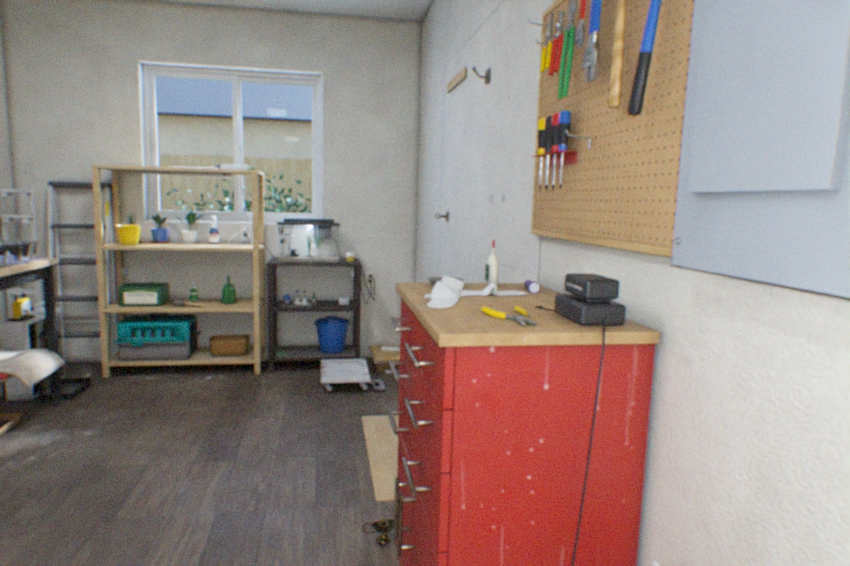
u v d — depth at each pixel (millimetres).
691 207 940
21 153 3844
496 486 1173
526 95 1978
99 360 4114
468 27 2784
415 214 4325
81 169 3916
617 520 1231
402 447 1726
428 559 1291
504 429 1158
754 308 926
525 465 1177
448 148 3228
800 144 708
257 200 3749
